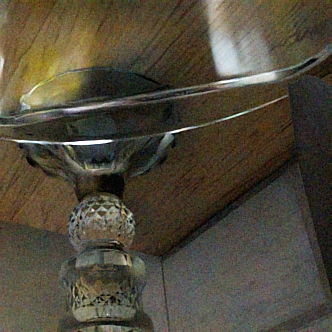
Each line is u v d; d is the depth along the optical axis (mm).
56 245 410
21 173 299
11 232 400
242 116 262
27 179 303
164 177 301
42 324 371
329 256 57
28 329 364
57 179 303
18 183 306
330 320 238
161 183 306
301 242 264
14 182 305
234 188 310
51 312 378
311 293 251
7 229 400
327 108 52
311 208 62
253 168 295
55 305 383
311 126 51
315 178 55
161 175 300
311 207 62
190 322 323
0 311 363
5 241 393
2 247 390
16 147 281
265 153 285
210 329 306
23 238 401
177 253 353
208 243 327
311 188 59
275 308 268
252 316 280
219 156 287
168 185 308
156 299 370
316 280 252
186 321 327
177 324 334
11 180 304
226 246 312
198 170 296
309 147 55
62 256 407
